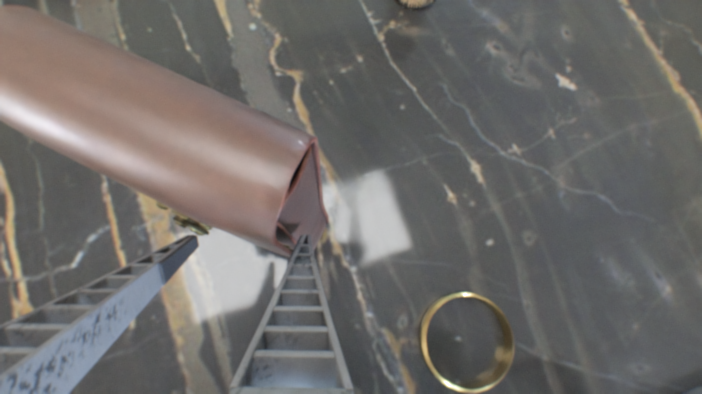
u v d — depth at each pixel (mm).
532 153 306
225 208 103
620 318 279
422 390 260
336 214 286
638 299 283
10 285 261
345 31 324
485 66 323
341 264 277
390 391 259
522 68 324
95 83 103
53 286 263
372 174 295
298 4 327
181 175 102
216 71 308
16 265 265
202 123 102
